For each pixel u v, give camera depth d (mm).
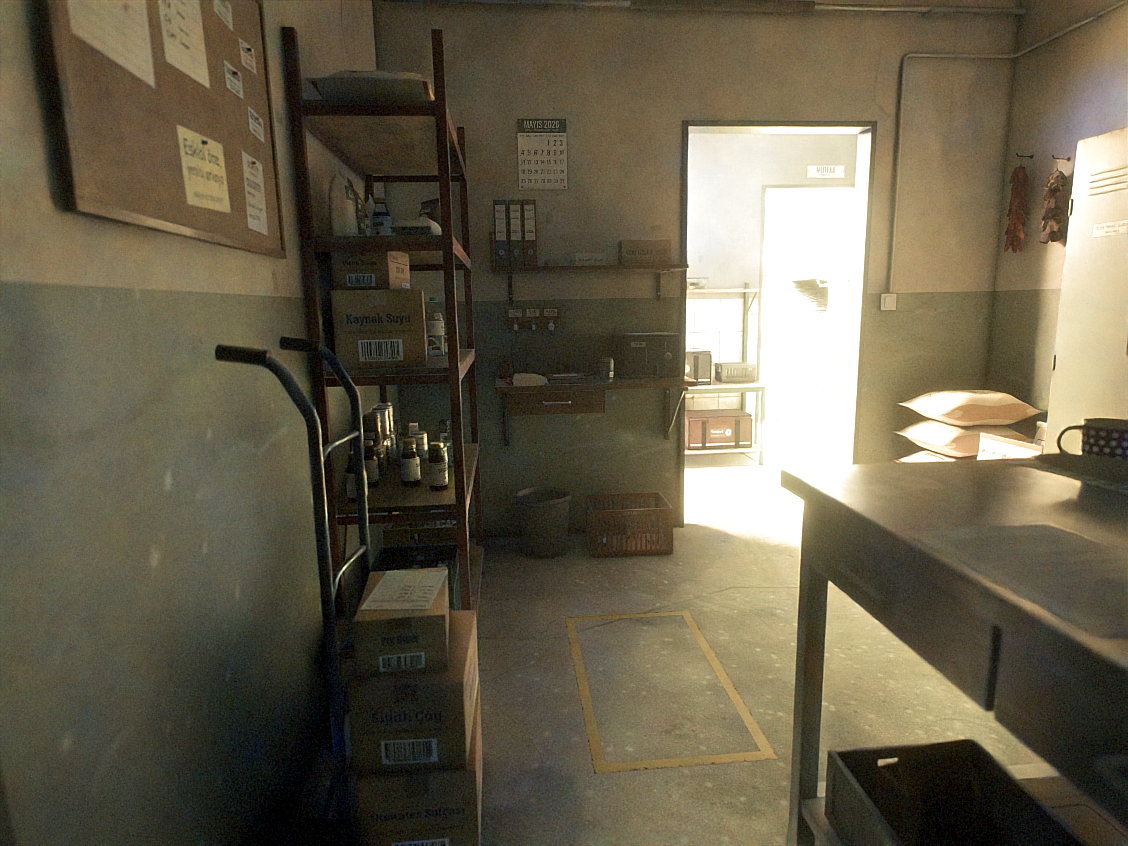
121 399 971
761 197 5147
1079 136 3036
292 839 1318
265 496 1524
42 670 790
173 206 1118
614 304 3427
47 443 813
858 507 1008
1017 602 683
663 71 3251
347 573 2244
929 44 3346
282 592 1612
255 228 1483
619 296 3422
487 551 3366
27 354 784
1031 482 1126
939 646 855
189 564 1156
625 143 3294
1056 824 1055
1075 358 2582
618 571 3078
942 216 3506
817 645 1262
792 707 2016
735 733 1899
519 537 3562
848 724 1929
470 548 3017
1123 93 2815
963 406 3233
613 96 3250
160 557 1062
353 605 2310
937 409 3296
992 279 3592
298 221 1845
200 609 1191
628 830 1556
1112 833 1160
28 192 796
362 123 1988
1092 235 2488
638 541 3430
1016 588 714
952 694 2065
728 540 3452
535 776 1741
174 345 1132
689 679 2178
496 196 3281
